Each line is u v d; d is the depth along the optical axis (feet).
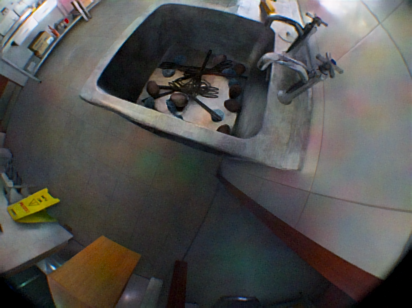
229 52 2.181
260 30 1.540
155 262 2.970
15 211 1.601
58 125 4.093
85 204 3.426
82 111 4.222
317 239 0.382
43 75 4.760
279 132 1.063
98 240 2.804
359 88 0.460
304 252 0.394
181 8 1.582
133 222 3.359
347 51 0.550
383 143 0.268
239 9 1.502
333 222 0.362
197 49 2.361
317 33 0.927
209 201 3.564
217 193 3.621
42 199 2.851
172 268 2.714
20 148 3.797
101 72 1.224
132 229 3.293
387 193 0.171
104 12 5.793
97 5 6.170
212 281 2.726
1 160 2.872
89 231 3.158
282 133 1.061
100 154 3.867
